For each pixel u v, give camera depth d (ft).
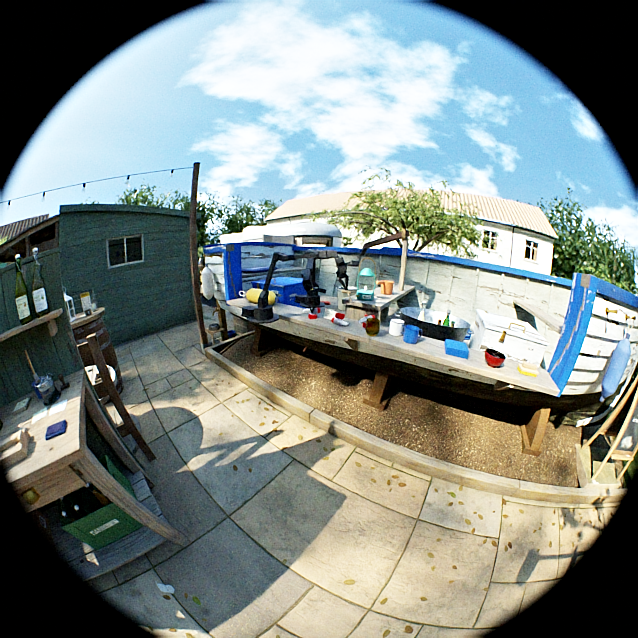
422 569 1.501
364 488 3.315
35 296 0.796
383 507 2.864
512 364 2.546
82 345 1.897
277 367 7.193
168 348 8.545
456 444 3.864
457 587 0.924
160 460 3.250
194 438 4.140
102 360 2.247
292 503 2.984
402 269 5.861
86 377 1.752
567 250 19.495
